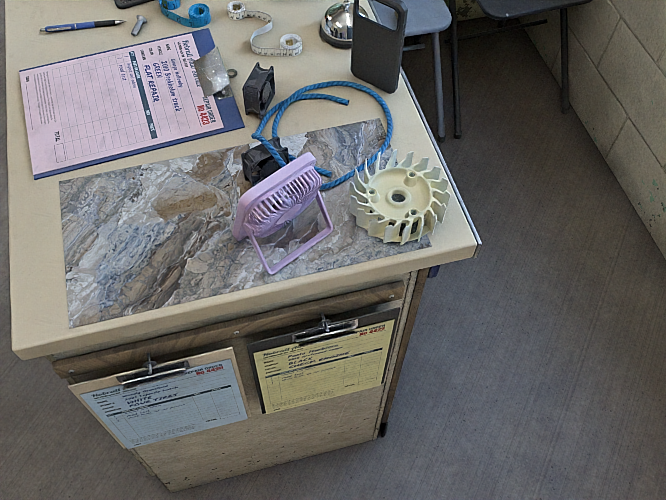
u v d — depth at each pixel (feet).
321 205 2.922
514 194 6.867
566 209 6.774
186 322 2.889
